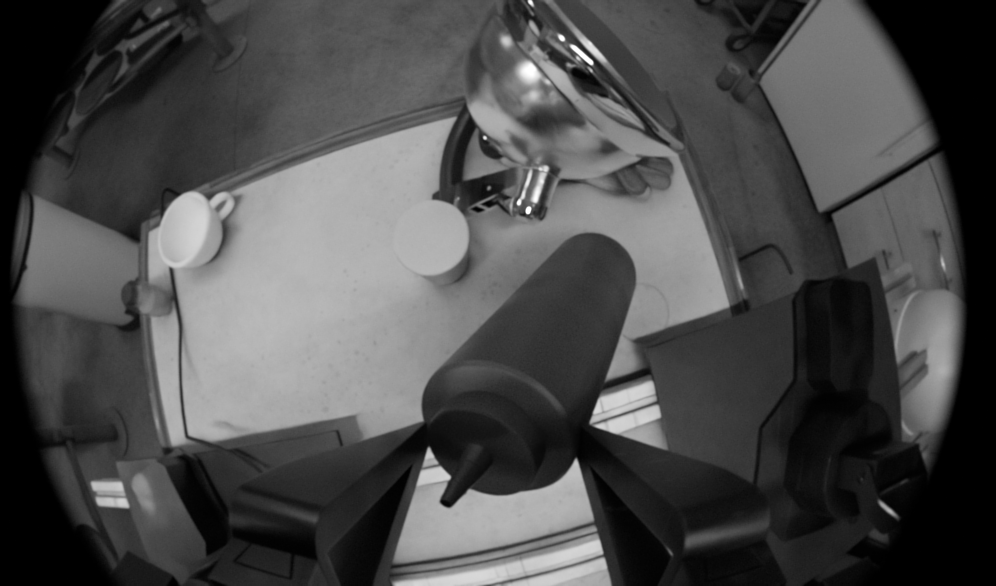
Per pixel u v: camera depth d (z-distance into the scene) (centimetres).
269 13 143.0
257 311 45.1
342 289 45.1
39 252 66.6
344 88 133.1
